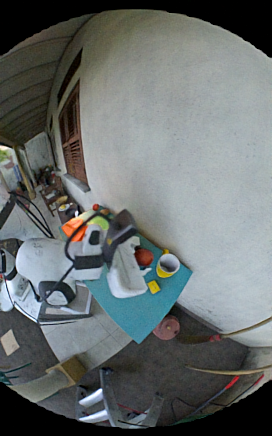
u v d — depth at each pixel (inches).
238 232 8.61
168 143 10.39
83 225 4.30
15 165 110.94
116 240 5.82
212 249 12.53
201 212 11.87
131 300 12.76
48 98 33.30
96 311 30.69
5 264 7.40
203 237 13.10
